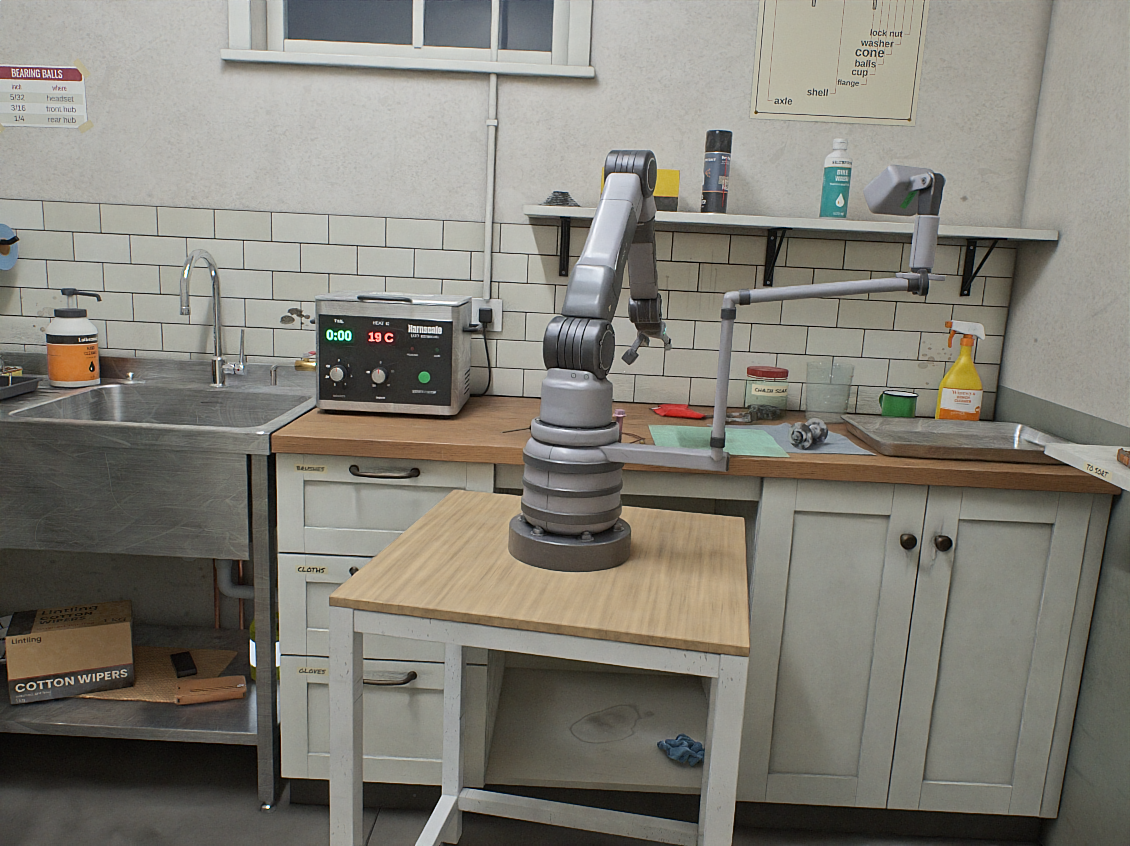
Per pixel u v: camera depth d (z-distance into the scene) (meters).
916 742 1.963
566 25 2.330
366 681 1.906
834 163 2.144
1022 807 1.991
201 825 1.987
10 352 2.384
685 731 2.252
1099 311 1.940
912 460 1.876
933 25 2.215
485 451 1.827
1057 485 1.824
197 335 2.384
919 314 2.347
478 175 2.301
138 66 2.261
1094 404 1.942
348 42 2.349
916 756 1.970
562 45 2.340
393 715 1.977
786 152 2.280
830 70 2.238
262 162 2.303
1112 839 1.803
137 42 2.249
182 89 2.270
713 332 2.364
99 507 1.884
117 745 2.277
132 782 2.129
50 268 2.355
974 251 2.308
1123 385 1.843
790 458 1.840
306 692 1.960
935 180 1.252
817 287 1.289
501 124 2.276
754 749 1.972
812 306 2.347
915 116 2.256
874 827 2.071
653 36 2.229
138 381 2.338
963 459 1.900
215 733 2.002
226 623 2.555
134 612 2.552
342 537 1.889
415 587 1.299
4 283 2.364
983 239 2.214
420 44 2.344
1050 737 1.956
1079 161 2.048
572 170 2.296
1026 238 2.110
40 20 2.242
